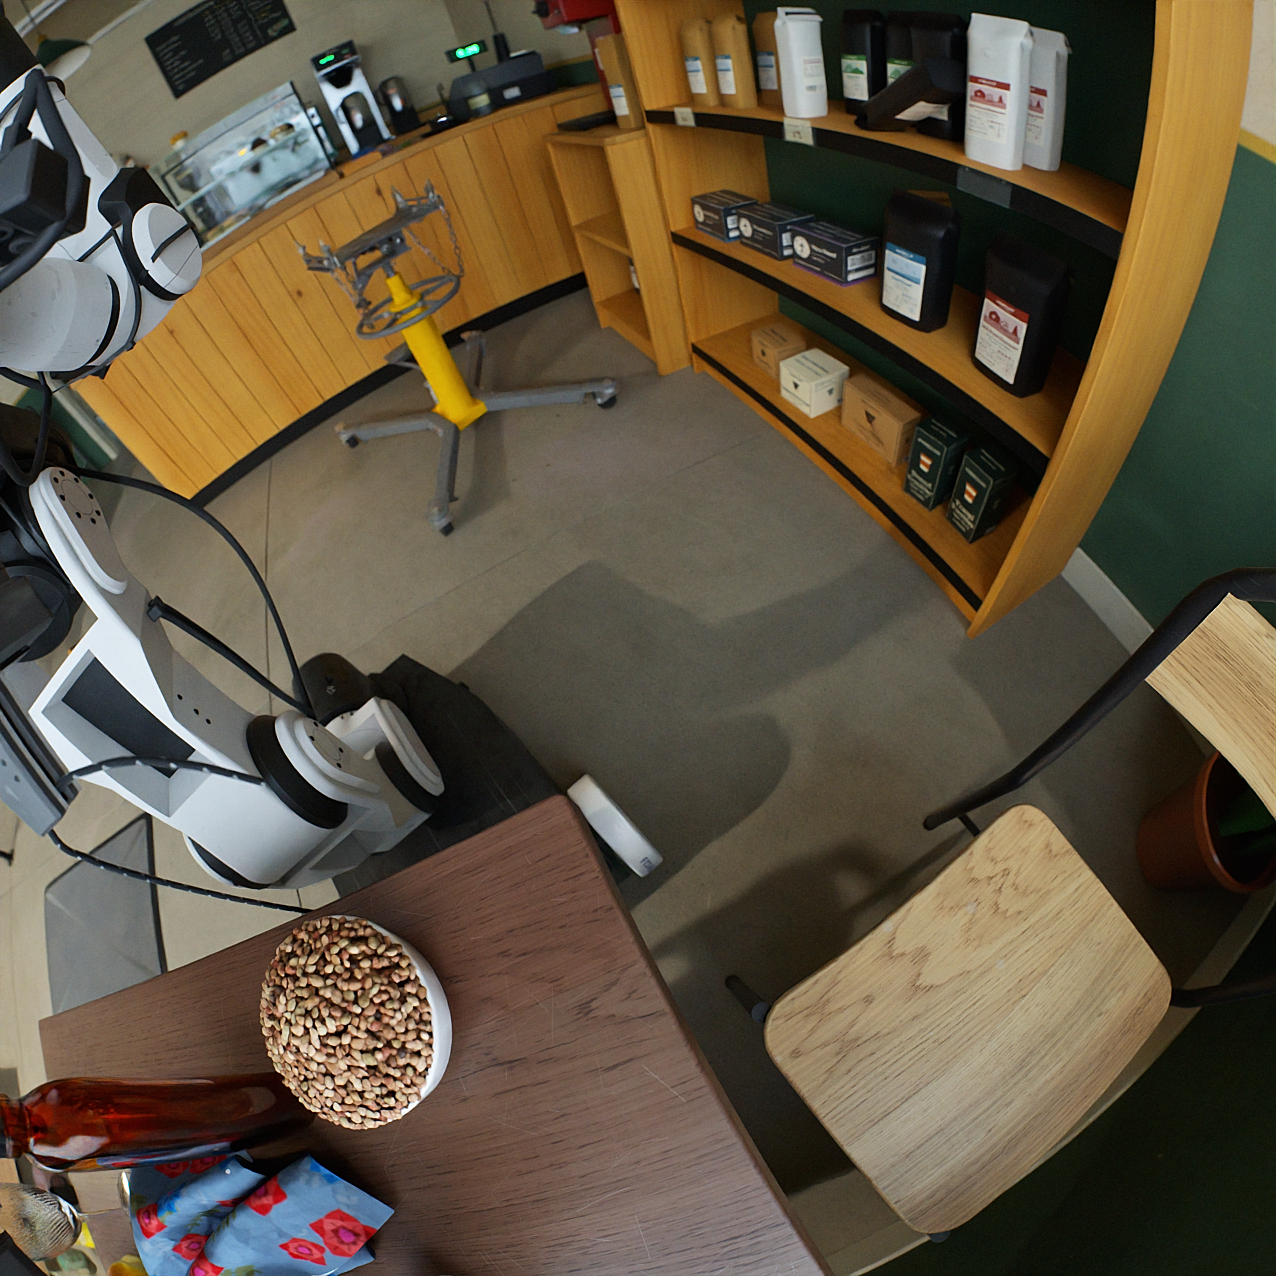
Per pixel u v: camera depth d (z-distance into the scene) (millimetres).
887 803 937
